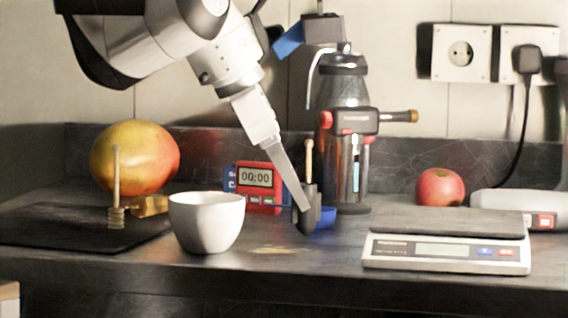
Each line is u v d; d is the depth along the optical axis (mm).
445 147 2070
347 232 1775
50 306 1632
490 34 2017
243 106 1643
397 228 1597
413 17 2077
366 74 2010
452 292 1506
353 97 1991
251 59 1662
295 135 2113
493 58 2062
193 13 1547
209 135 2140
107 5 1563
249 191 1897
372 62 2099
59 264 1592
